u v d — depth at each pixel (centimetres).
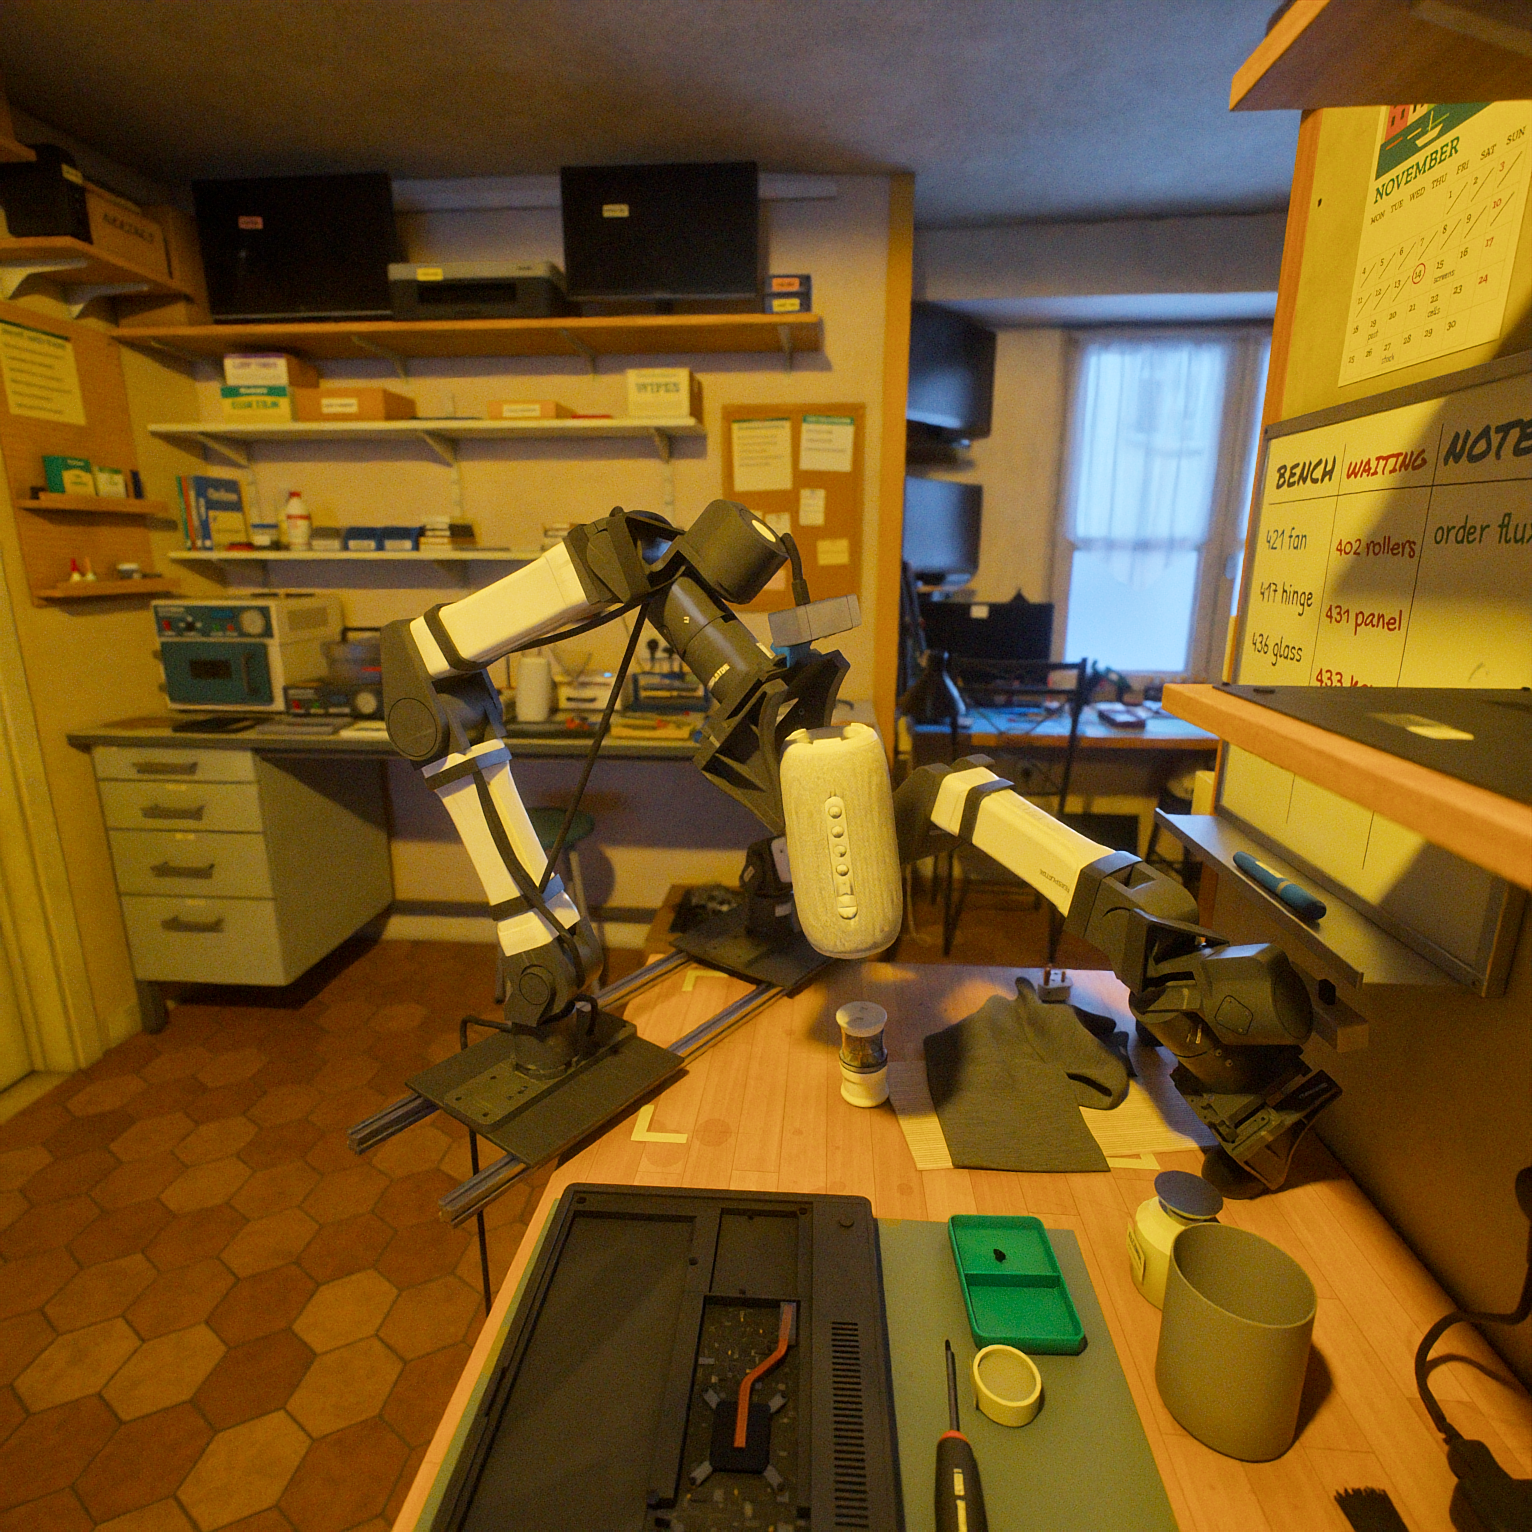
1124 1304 62.1
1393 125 72.6
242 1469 126.8
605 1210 67.3
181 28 171.4
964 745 343.2
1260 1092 68.3
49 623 213.0
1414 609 67.1
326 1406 136.1
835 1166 76.0
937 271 273.2
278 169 235.0
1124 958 68.1
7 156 179.7
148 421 242.5
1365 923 70.8
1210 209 258.6
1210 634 324.3
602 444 254.6
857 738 62.4
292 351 244.3
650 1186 69.5
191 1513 121.1
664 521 70.7
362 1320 151.3
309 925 241.7
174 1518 120.4
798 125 208.7
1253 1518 48.4
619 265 219.2
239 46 177.5
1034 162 225.3
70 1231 171.0
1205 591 319.7
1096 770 341.2
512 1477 48.6
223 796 219.7
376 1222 173.3
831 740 61.8
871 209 234.2
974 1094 84.7
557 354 247.8
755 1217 67.5
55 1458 128.3
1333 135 81.5
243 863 223.8
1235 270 266.4
